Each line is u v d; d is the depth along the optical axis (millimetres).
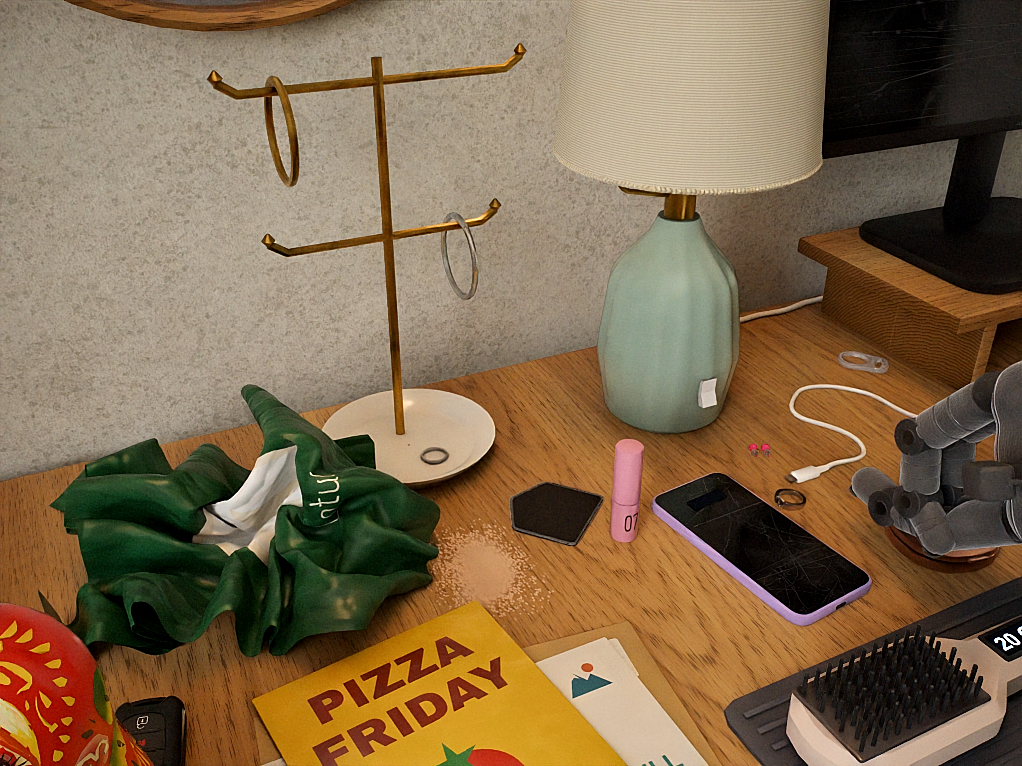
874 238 925
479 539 683
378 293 843
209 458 683
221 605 564
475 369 923
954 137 848
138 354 774
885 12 755
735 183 645
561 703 548
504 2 777
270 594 598
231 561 610
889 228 940
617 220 918
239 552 619
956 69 812
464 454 761
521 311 917
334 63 740
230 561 611
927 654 531
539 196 870
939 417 582
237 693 562
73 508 628
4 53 644
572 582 645
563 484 741
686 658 586
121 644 573
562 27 808
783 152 650
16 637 332
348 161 779
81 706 337
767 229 1005
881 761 487
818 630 607
